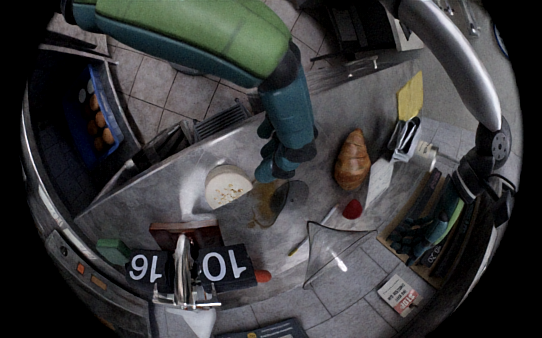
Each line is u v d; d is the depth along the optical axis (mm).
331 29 1120
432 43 88
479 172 50
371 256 318
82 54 240
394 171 436
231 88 1004
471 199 58
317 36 1098
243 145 206
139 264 110
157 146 433
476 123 333
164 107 868
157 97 828
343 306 210
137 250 132
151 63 740
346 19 903
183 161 181
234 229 244
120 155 654
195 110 957
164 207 186
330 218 346
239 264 158
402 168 471
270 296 296
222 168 195
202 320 163
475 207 146
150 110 831
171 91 857
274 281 344
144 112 816
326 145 260
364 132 294
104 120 526
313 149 61
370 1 664
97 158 569
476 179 54
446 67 86
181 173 184
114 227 152
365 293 218
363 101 267
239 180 190
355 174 242
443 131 568
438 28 66
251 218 250
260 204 247
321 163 269
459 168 90
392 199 441
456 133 481
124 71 664
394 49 782
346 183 258
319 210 314
